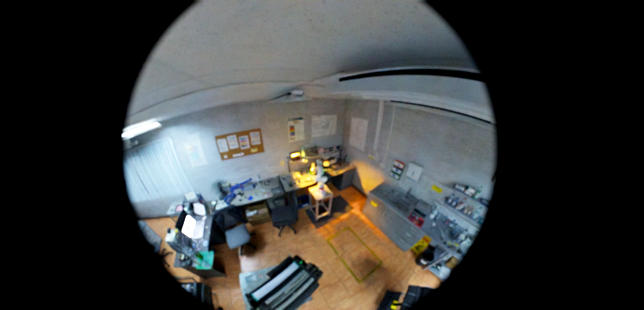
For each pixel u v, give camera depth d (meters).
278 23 0.123
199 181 2.055
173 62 0.112
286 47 0.219
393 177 2.163
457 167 0.978
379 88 0.205
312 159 3.359
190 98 0.522
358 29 0.135
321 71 0.452
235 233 1.637
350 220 2.438
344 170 3.136
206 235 1.216
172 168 1.565
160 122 1.216
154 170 1.275
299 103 2.646
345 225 2.323
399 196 1.960
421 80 0.133
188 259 0.717
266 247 1.809
